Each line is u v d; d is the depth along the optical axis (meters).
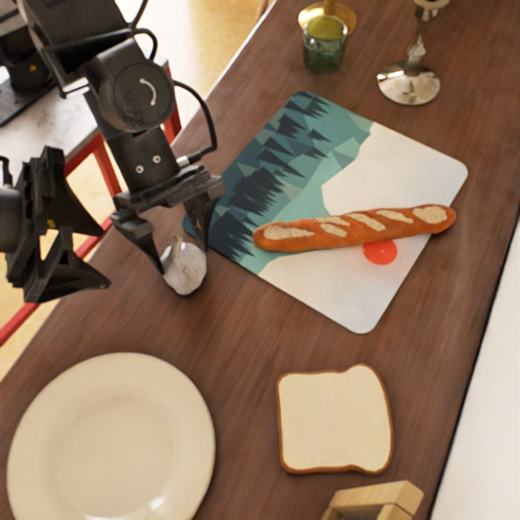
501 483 0.372
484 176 0.747
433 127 0.792
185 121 1.918
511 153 0.766
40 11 0.492
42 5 0.493
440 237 0.700
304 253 0.687
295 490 0.554
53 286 0.531
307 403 0.584
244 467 0.565
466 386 0.607
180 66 2.056
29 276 0.531
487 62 0.857
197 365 0.620
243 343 0.632
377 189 0.734
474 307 0.651
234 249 0.691
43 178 0.498
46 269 0.503
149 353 0.628
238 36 2.135
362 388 0.591
